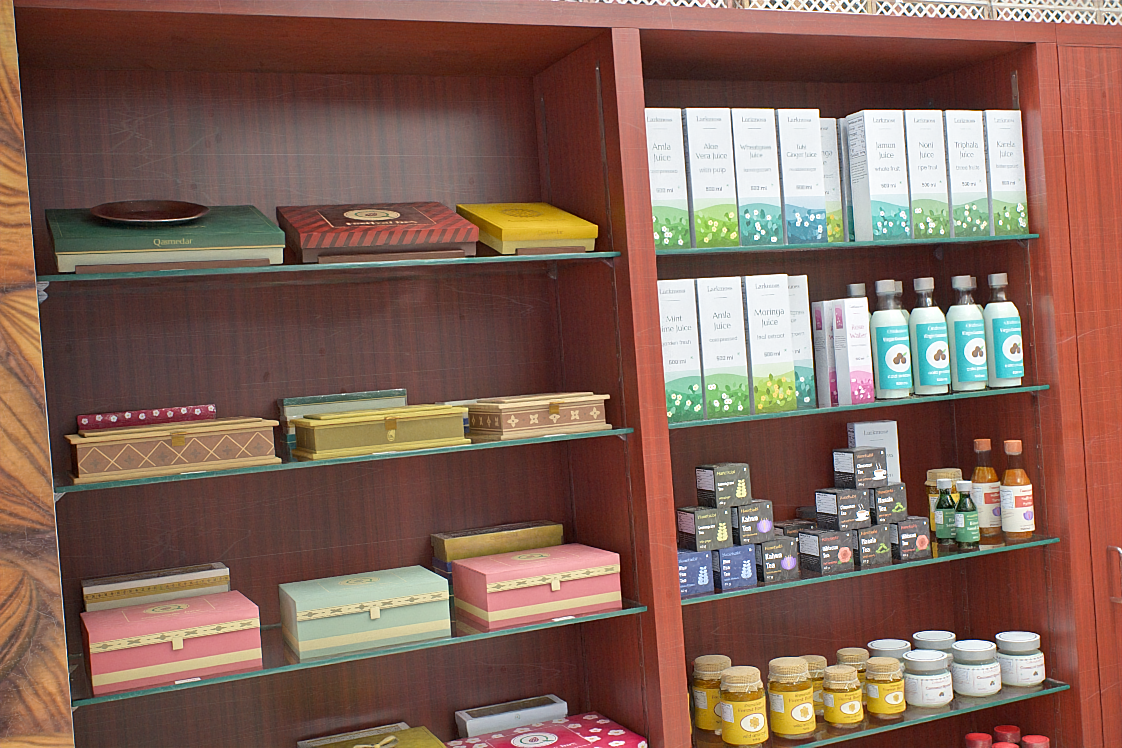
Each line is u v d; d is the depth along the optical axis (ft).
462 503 7.451
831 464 8.474
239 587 6.941
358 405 6.954
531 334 7.636
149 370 6.769
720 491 7.023
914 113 7.557
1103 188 7.941
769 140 7.146
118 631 5.742
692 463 8.059
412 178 7.355
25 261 5.394
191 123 6.870
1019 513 7.846
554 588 6.593
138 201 6.400
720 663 7.402
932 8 7.524
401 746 6.588
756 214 7.108
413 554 7.331
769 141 7.146
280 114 7.059
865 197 7.469
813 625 8.403
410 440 6.347
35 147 6.561
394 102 7.318
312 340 7.115
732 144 7.078
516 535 7.210
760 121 7.125
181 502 6.826
